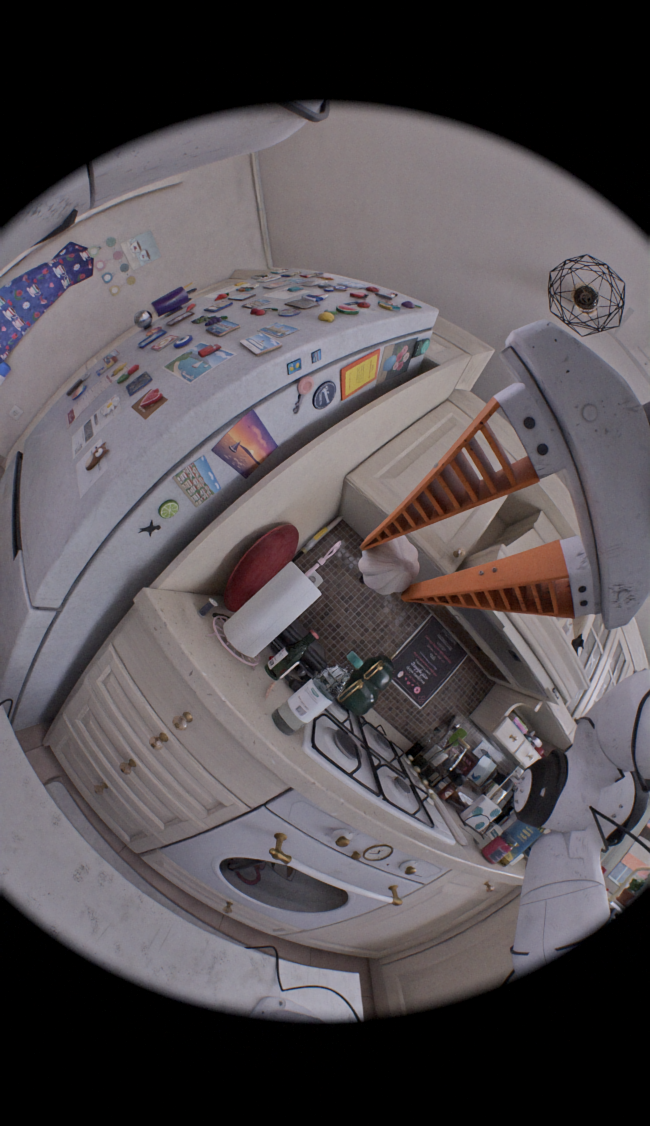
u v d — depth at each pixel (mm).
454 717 814
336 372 389
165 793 278
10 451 551
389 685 874
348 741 458
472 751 782
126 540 327
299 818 278
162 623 333
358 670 718
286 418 416
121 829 231
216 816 272
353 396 502
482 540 999
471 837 327
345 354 357
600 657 551
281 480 455
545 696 490
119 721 310
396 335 379
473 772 739
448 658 886
